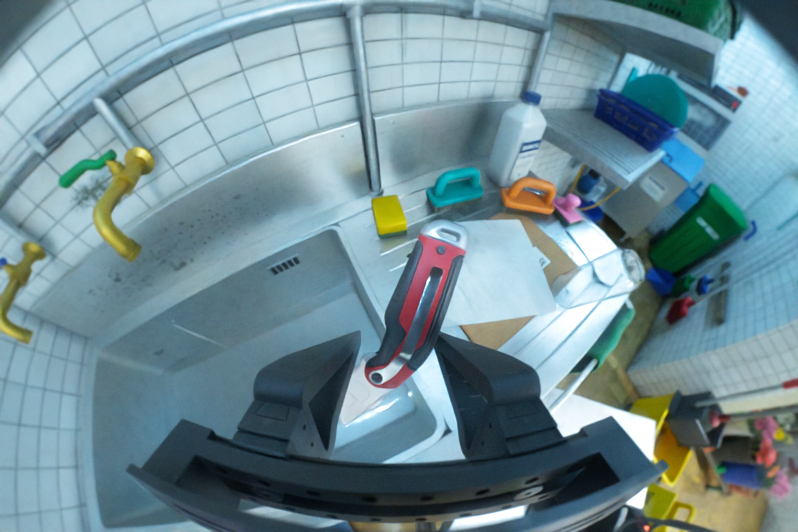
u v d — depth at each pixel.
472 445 0.071
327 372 0.081
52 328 0.214
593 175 1.168
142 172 0.215
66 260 0.202
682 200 0.898
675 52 0.234
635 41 0.362
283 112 0.323
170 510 0.215
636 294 1.224
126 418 0.302
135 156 0.191
